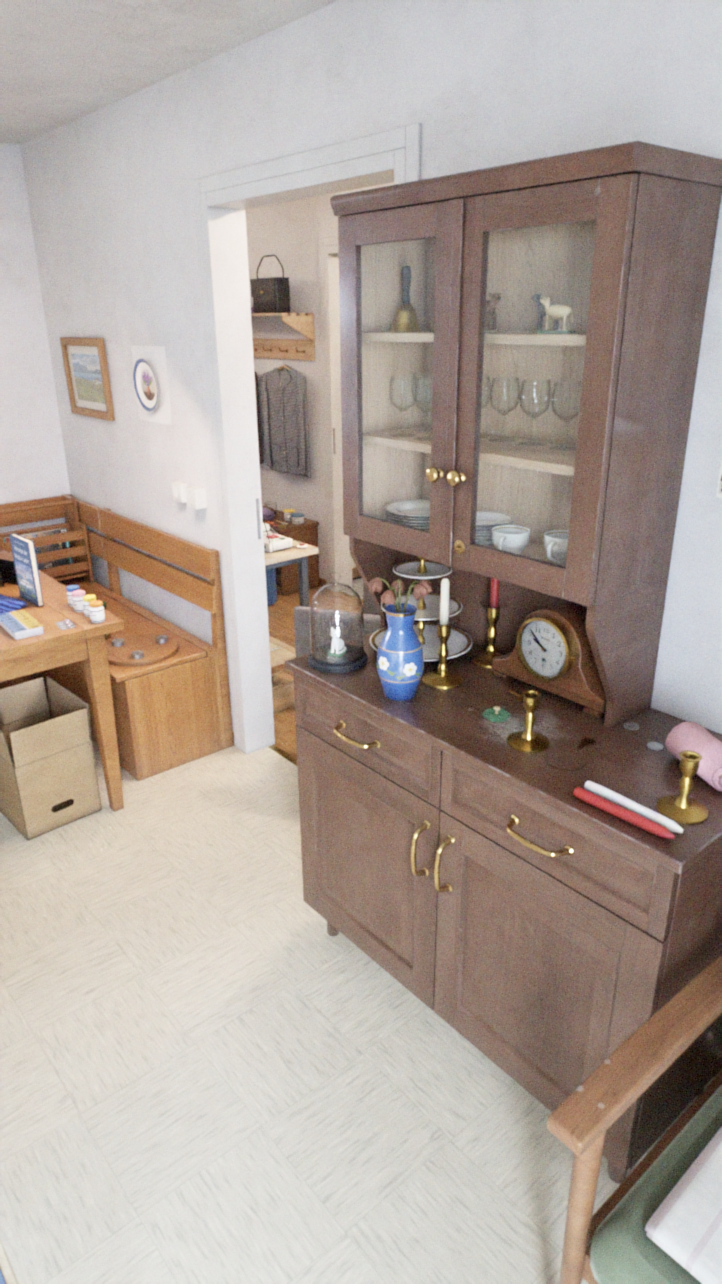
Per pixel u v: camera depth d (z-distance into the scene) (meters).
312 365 4.987
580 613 1.802
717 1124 1.360
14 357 3.851
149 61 2.465
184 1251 1.585
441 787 1.732
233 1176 1.722
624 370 1.391
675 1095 1.660
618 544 1.534
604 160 1.278
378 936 2.097
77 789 2.915
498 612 1.996
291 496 5.508
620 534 1.529
